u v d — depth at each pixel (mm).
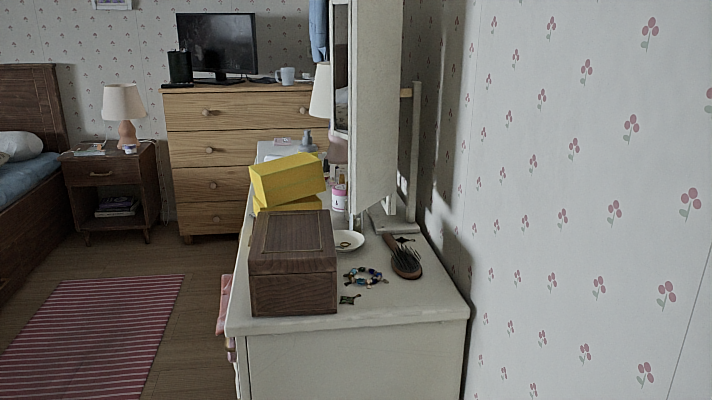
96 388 1724
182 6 2739
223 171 2675
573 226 576
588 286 551
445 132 1029
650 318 455
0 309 2191
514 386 750
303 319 853
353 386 930
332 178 1514
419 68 1206
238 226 2796
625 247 486
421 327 904
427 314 878
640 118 458
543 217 644
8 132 2657
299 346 882
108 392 1704
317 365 902
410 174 1167
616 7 483
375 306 893
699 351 400
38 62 2735
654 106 439
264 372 891
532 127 663
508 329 764
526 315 702
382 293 935
